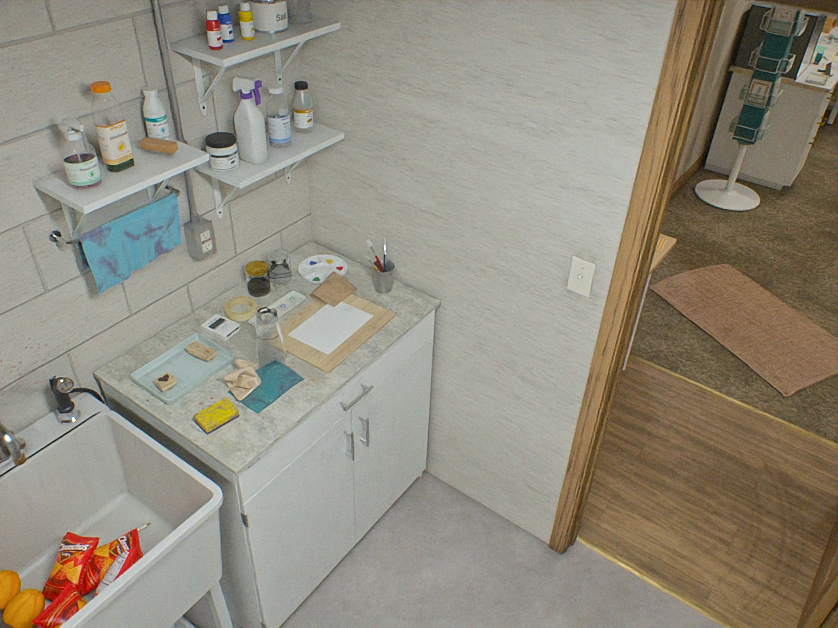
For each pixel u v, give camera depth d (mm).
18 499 1852
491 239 2156
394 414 2455
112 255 1872
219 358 2118
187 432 1888
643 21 1594
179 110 1966
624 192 1820
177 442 1961
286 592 2294
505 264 2170
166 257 2125
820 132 5938
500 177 2027
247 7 1859
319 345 2170
